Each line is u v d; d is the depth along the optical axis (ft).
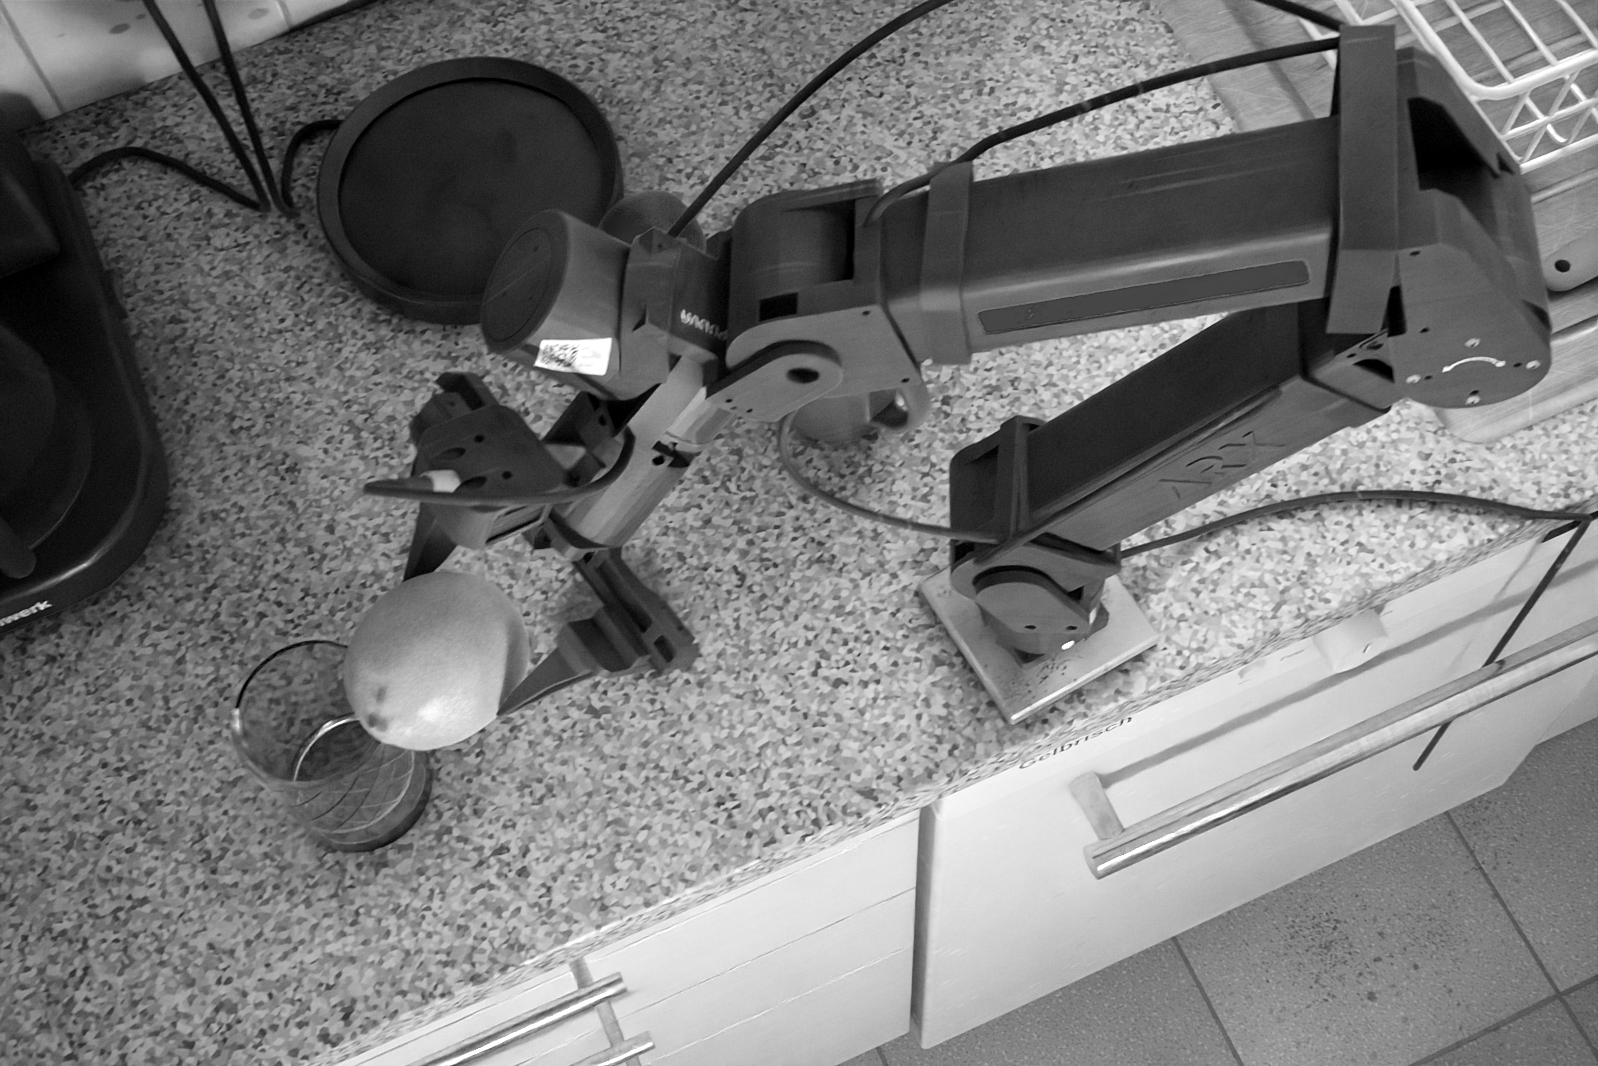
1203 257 2.339
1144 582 3.502
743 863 3.303
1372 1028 6.072
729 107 4.009
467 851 3.332
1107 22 4.067
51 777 3.422
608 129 3.903
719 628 3.496
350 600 3.550
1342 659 3.772
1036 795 3.998
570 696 3.450
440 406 2.892
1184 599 3.484
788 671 3.454
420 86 3.996
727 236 2.673
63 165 4.013
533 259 2.580
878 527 3.572
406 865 3.325
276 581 3.573
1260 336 2.663
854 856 3.967
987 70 4.024
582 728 3.422
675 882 3.293
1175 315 2.449
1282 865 5.651
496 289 2.635
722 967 4.248
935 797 3.415
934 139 3.953
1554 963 6.137
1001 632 3.368
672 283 2.548
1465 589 3.993
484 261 3.802
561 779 3.382
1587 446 3.586
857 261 2.466
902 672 3.444
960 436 3.648
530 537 2.833
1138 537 3.542
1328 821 5.405
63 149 4.031
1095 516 2.939
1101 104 2.439
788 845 3.314
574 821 3.348
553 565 3.565
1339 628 3.771
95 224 3.944
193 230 3.928
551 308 2.504
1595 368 3.645
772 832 3.325
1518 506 3.521
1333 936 6.203
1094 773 4.023
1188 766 4.303
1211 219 2.337
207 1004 3.234
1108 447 2.867
